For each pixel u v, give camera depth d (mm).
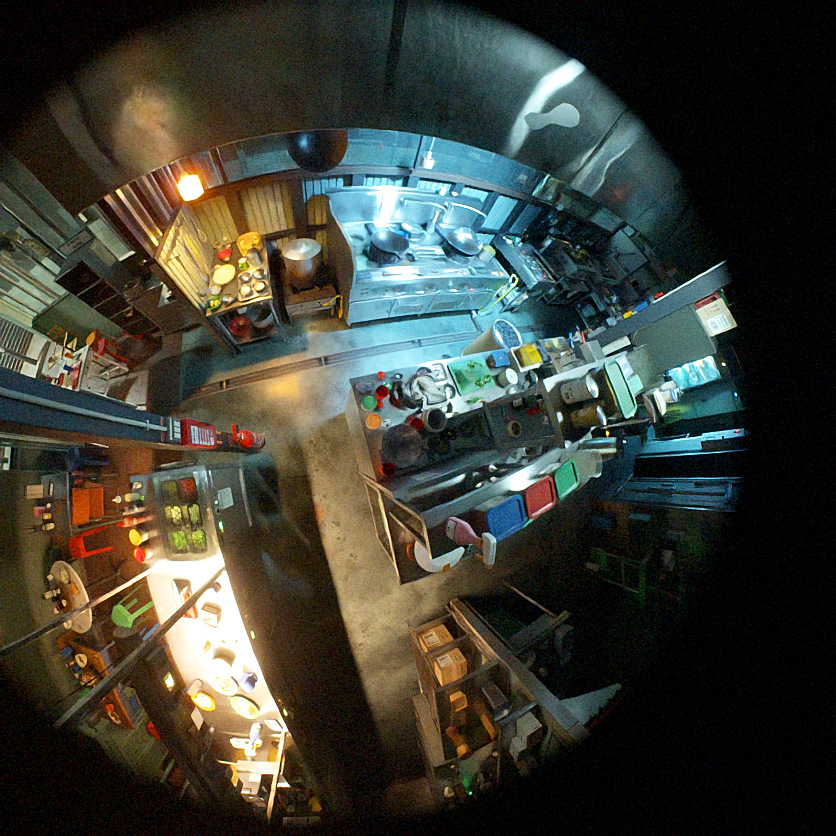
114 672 218
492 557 380
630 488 1397
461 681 702
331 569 1728
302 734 770
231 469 1588
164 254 1036
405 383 1339
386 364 2301
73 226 1744
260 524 1856
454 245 1817
